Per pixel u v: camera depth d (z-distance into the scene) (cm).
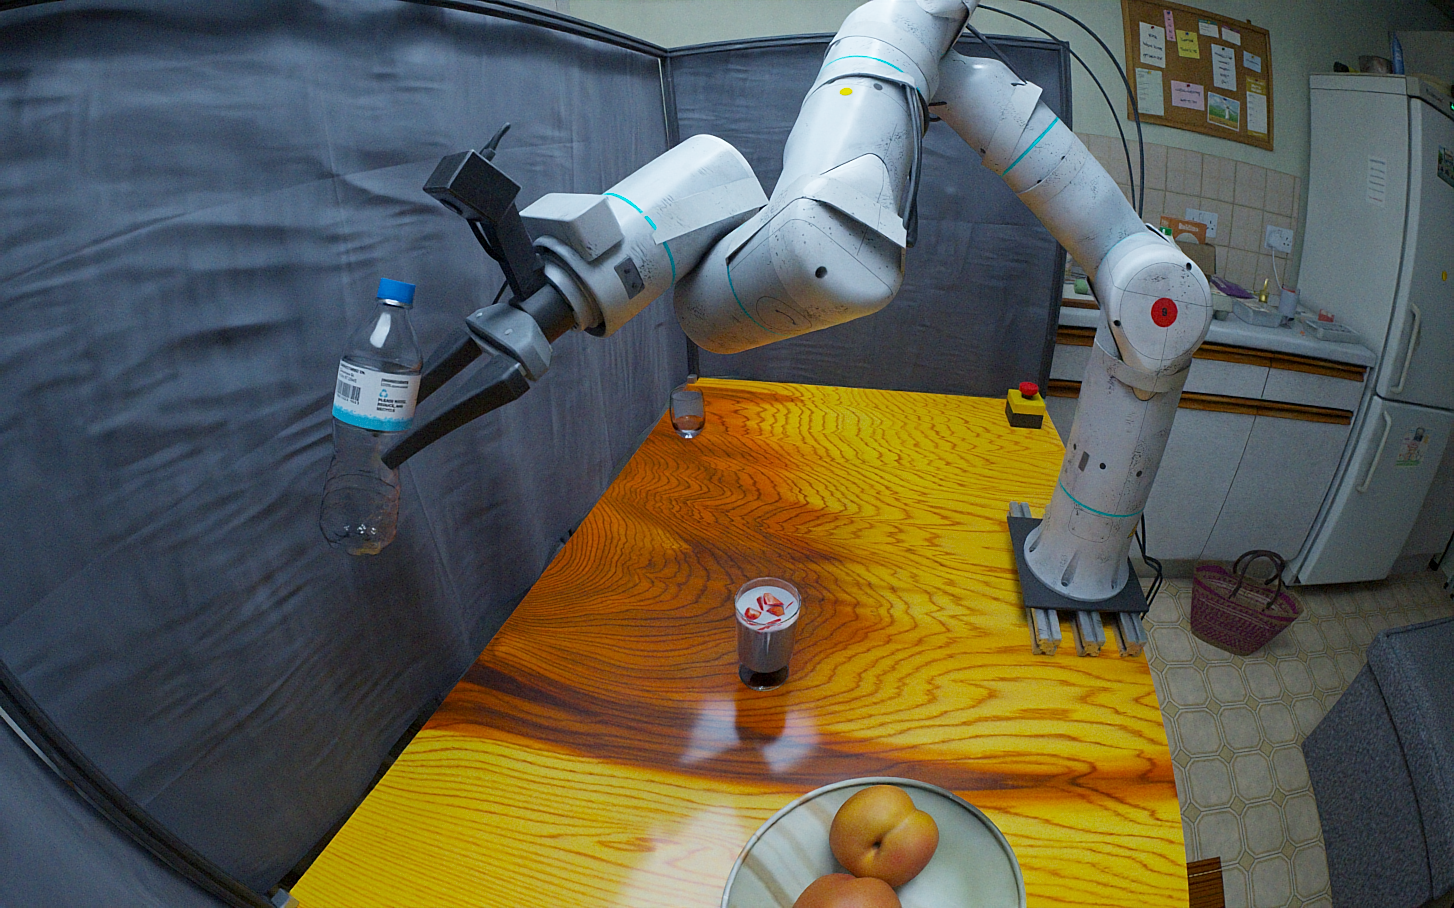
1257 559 106.0
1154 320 39.1
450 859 40.2
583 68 80.2
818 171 36.1
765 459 99.5
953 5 40.8
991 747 43.2
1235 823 54.1
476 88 58.4
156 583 29.6
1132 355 41.9
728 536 81.6
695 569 76.0
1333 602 85.0
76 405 24.3
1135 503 47.4
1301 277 102.3
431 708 107.3
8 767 13.3
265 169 36.2
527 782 48.4
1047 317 97.5
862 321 114.7
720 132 110.1
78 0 18.0
